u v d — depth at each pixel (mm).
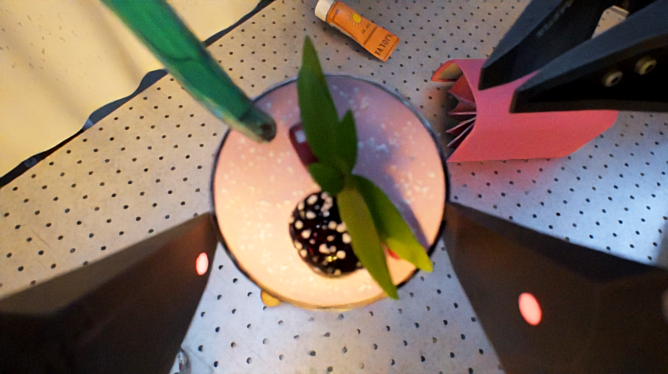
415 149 104
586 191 530
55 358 53
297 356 406
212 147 518
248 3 632
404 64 617
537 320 67
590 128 467
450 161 532
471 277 90
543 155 537
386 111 103
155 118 533
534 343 69
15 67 405
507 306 76
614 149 568
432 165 104
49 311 53
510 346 77
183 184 489
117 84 523
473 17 684
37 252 436
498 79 130
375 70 606
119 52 500
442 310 440
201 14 571
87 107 518
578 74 112
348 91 102
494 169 536
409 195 105
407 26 659
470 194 514
